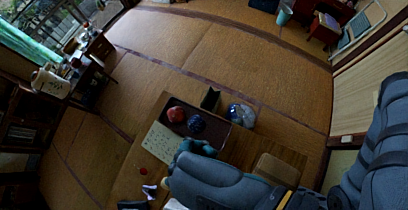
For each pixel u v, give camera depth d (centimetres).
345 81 95.0
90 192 90.6
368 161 11.9
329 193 19.5
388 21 44.3
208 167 9.9
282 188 7.7
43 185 89.1
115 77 135.3
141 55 143.0
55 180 93.0
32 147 83.4
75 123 118.5
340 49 111.8
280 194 7.0
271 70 125.2
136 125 114.1
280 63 127.7
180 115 39.0
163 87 125.7
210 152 14.3
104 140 110.1
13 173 63.3
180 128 41.2
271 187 8.3
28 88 74.6
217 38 143.5
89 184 93.6
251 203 7.4
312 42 137.8
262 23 150.9
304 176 87.6
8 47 52.7
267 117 109.3
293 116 107.6
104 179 96.1
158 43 147.4
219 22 153.6
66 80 85.3
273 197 6.9
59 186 90.6
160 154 38.6
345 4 85.9
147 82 129.1
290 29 146.6
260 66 127.4
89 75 116.6
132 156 39.0
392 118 5.8
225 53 135.1
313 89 115.0
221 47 138.3
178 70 131.0
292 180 30.1
